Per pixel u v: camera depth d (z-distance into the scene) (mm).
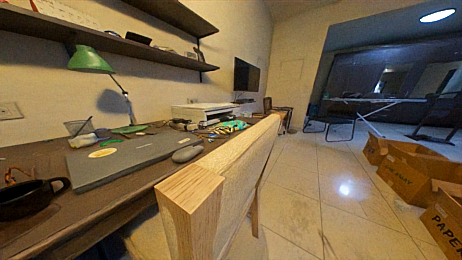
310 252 600
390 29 2630
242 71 1362
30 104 484
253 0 1609
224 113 995
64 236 172
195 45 1039
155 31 778
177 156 334
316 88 4472
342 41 3219
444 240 603
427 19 2189
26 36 449
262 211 810
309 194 949
